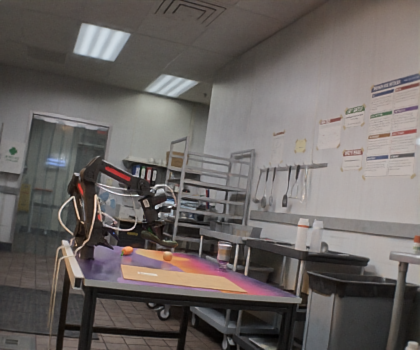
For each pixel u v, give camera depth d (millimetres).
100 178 7348
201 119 7807
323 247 2942
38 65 6669
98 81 7201
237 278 2107
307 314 2284
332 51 3420
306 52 3790
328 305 2142
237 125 4953
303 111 3710
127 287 1557
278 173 3954
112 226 2269
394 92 2708
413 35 2597
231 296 1668
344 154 3111
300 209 3538
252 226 3946
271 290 1859
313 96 3597
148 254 2627
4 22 4994
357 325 2118
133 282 1597
